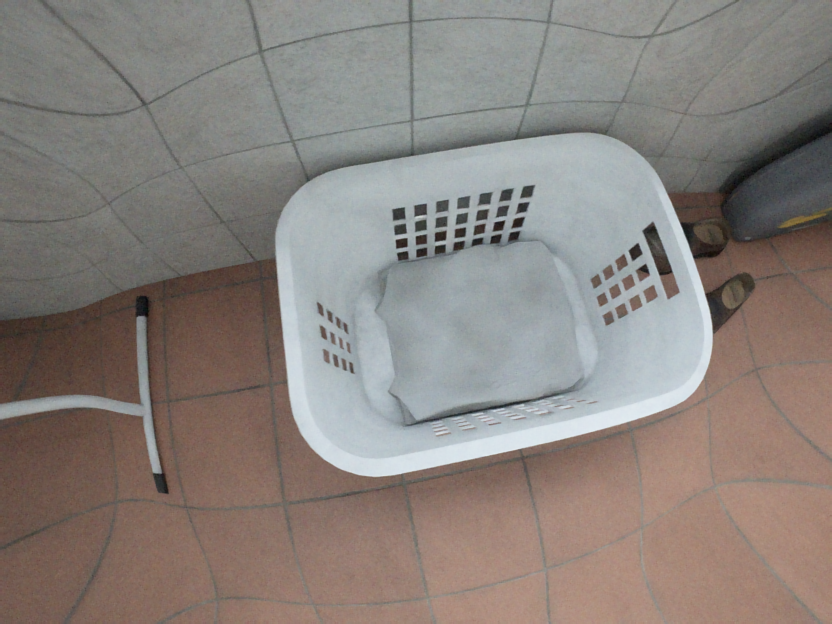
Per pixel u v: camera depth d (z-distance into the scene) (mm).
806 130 679
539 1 356
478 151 573
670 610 600
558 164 613
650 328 612
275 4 311
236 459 695
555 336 702
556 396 701
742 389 718
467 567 642
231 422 714
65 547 636
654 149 678
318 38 384
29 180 437
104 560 626
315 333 551
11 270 602
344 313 718
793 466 674
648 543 632
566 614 596
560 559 641
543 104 544
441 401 663
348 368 666
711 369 736
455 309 754
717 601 608
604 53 442
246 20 318
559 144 577
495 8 374
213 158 520
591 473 687
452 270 751
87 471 669
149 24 302
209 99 419
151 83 346
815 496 662
